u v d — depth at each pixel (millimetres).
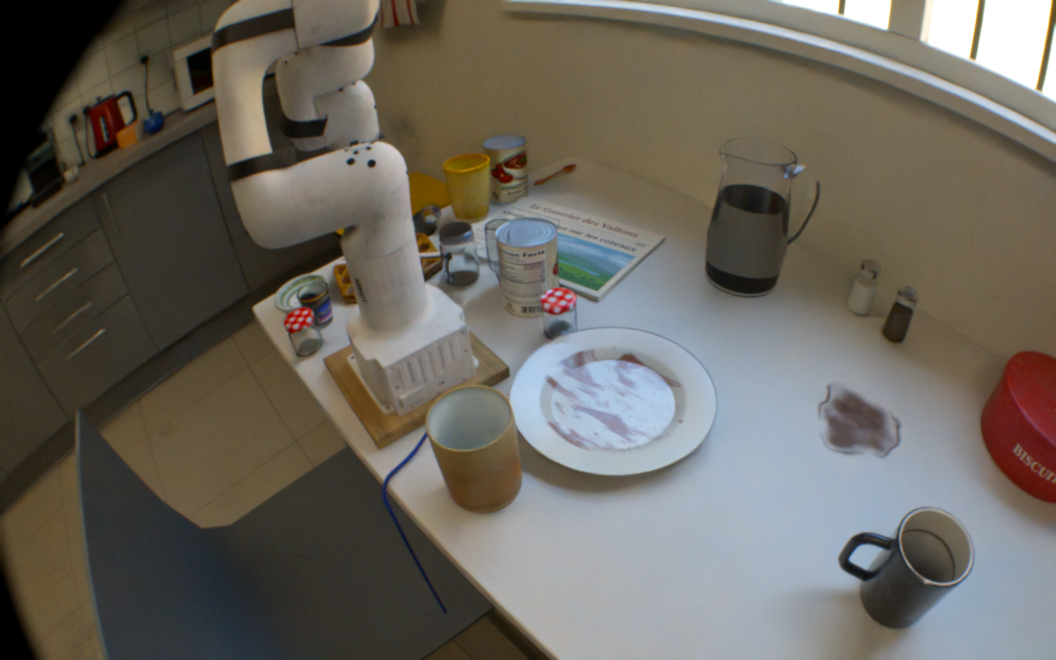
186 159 1366
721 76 834
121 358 1487
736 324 761
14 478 1208
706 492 570
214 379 1736
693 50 836
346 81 550
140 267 1412
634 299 796
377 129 664
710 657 447
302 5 360
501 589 491
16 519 1179
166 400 1656
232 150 394
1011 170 578
